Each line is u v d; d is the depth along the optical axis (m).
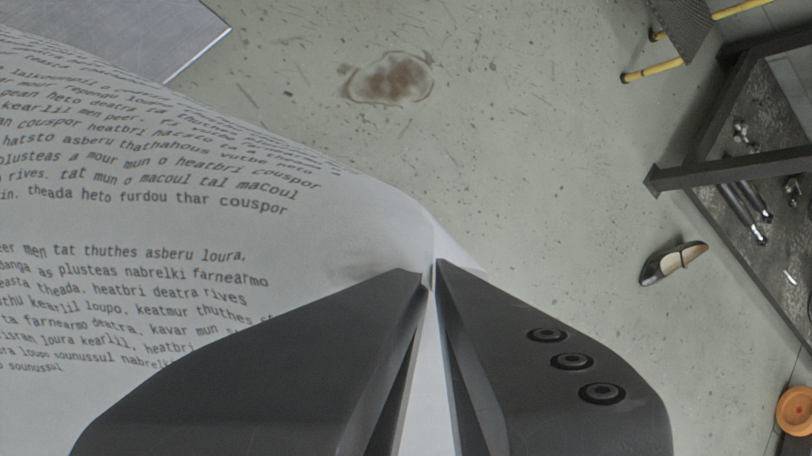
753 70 2.083
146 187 0.122
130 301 0.126
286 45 1.105
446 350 0.116
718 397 2.153
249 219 0.118
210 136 0.130
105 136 0.128
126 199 0.122
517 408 0.071
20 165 0.127
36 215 0.125
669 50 1.940
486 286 0.113
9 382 0.143
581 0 1.652
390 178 1.251
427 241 0.125
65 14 0.833
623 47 1.778
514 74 1.485
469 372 0.091
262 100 1.076
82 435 0.053
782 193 2.239
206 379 0.064
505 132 1.465
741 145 2.026
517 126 1.492
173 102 0.140
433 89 1.323
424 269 0.117
